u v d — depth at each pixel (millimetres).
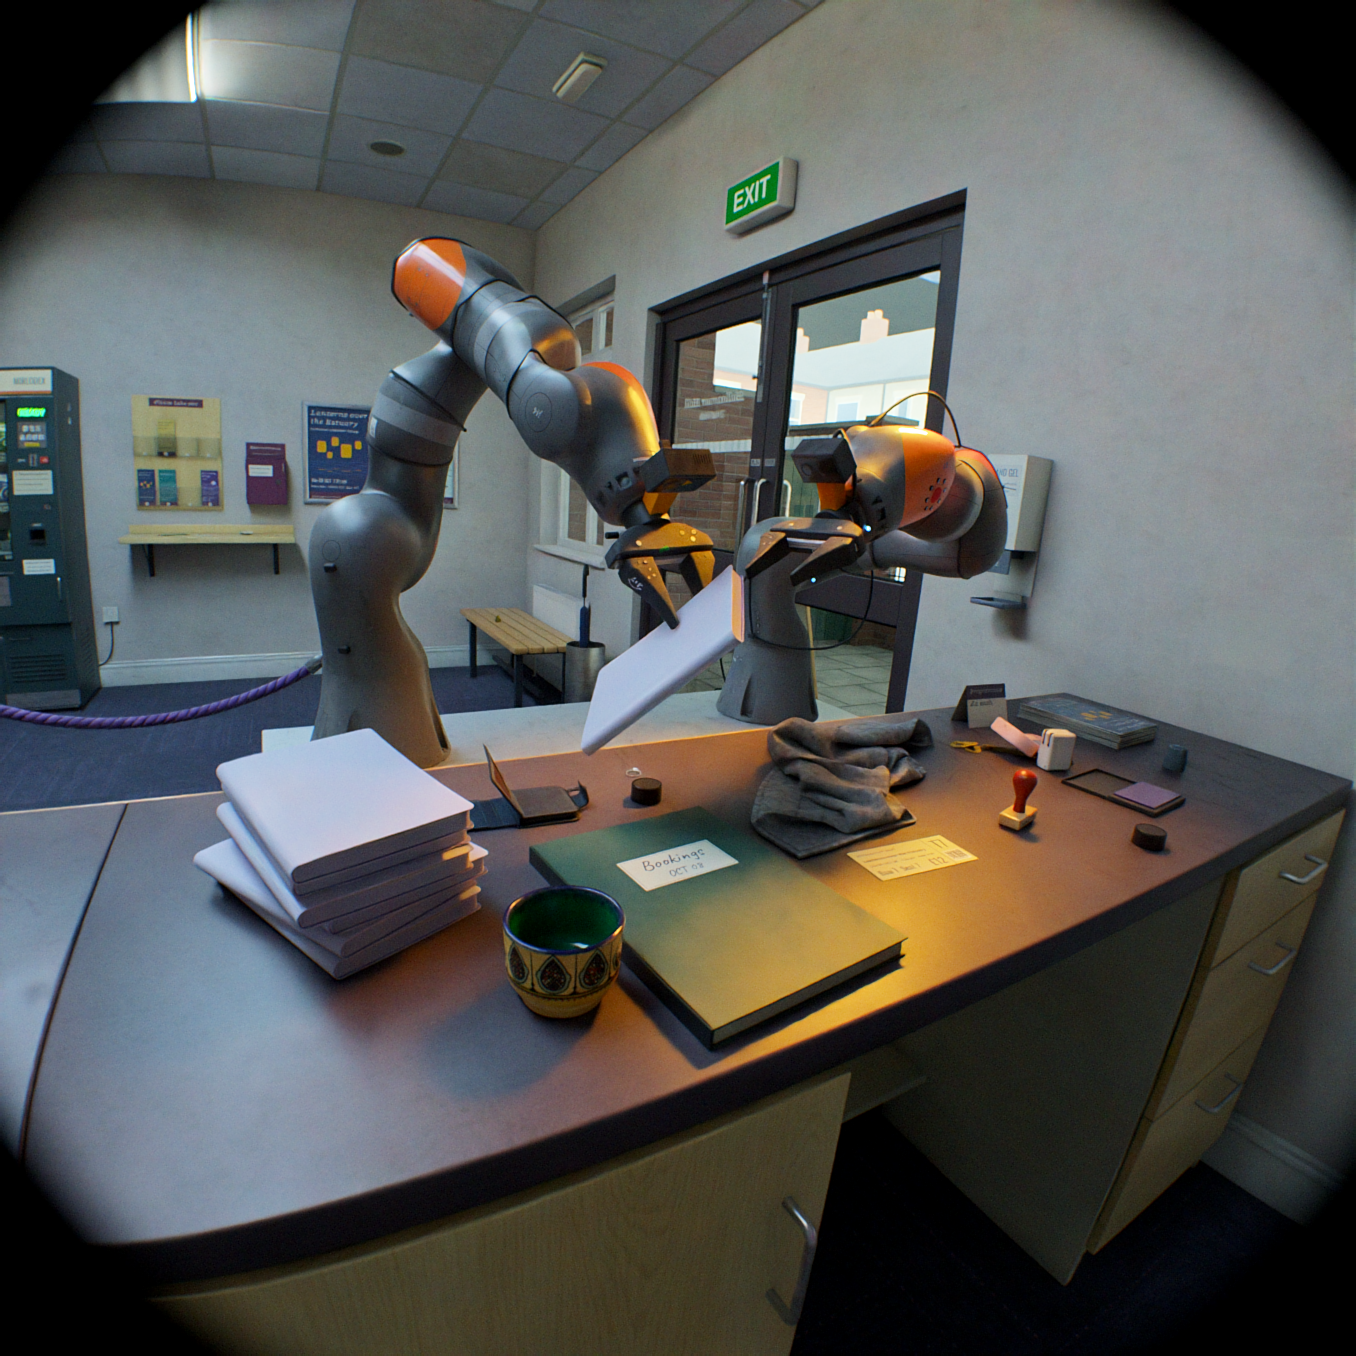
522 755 1288
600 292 4005
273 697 4097
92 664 3811
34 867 612
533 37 2440
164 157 3283
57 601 3349
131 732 3358
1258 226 1192
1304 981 1224
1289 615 1239
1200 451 1357
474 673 4850
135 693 3955
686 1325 524
